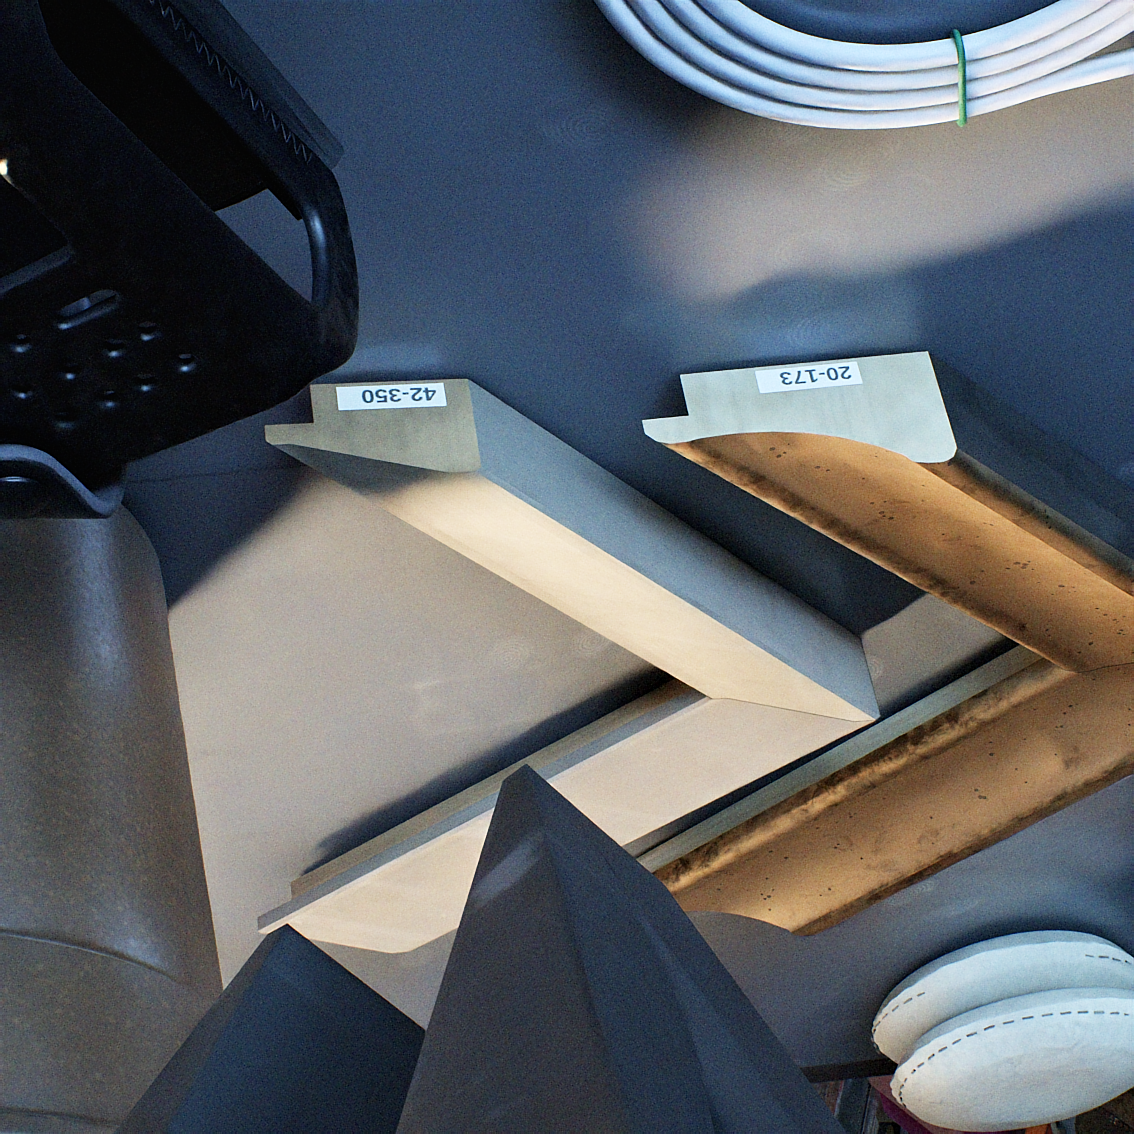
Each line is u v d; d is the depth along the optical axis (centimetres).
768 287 46.7
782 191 44.4
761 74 41.0
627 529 50.3
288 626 54.3
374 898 62.5
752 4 40.3
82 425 35.6
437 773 61.1
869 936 73.9
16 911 39.8
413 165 42.4
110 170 31.7
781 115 41.8
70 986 39.1
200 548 51.2
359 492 47.6
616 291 46.1
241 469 49.1
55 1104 37.5
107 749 43.7
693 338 47.7
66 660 44.2
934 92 42.0
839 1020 79.3
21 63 30.0
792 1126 9.3
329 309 36.2
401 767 60.5
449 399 47.1
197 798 60.3
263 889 65.0
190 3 34.7
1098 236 46.9
